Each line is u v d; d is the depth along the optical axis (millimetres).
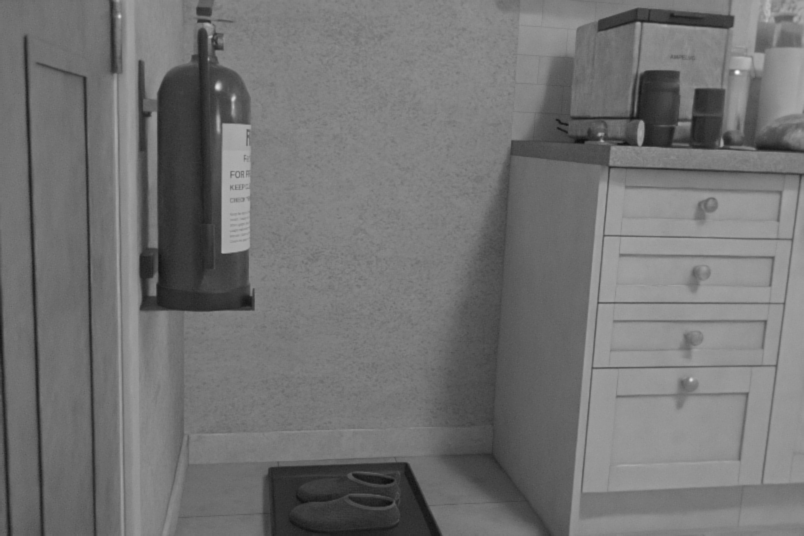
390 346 2195
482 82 2116
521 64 2125
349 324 2162
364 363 2189
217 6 1958
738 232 1687
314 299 2131
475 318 2228
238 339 2111
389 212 2129
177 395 1924
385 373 2205
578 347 1698
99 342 938
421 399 2239
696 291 1692
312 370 2164
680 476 1764
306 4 1997
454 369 2242
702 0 2191
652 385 1711
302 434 2178
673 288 1681
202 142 1170
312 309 2135
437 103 2103
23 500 629
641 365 1698
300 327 2137
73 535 811
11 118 586
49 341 705
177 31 1815
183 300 1226
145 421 1338
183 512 1869
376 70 2058
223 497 1954
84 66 818
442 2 2060
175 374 1866
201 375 2109
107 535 1007
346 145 2076
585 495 1801
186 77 1182
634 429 1731
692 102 1768
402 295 2176
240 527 1811
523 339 2041
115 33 986
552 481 1835
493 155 2156
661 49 1733
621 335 1685
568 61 2149
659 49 1732
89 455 887
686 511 1860
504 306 2197
